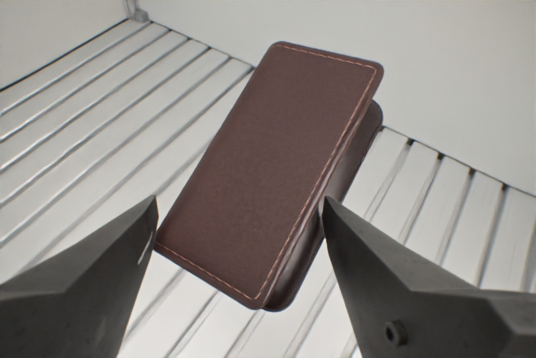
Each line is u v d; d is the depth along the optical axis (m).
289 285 0.129
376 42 0.420
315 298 0.352
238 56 0.568
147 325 0.328
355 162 0.140
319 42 0.465
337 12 0.421
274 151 0.123
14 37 0.488
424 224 0.409
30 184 0.420
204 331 0.328
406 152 0.490
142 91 0.516
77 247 0.087
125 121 0.479
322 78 0.128
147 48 0.578
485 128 0.416
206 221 0.120
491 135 0.417
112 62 0.553
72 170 0.427
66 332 0.072
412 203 0.425
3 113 0.483
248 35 0.526
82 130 0.466
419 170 0.456
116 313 0.095
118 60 0.557
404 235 0.413
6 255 0.360
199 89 0.525
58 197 0.410
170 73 0.544
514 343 0.050
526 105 0.373
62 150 0.444
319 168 0.115
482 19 0.342
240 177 0.123
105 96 0.512
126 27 0.612
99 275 0.084
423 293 0.070
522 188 0.442
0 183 0.411
